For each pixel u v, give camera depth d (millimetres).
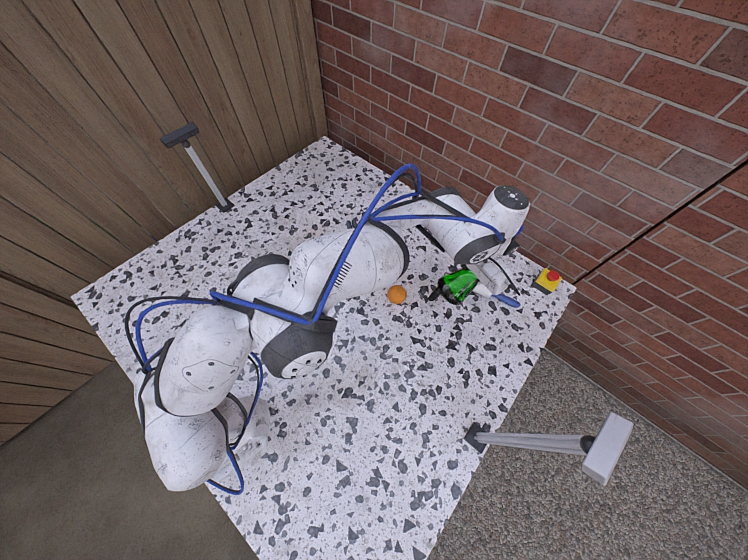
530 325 999
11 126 796
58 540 1209
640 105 737
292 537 703
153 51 925
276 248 1132
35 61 761
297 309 388
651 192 843
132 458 1360
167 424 480
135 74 925
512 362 933
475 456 799
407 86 1153
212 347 370
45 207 952
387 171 1588
